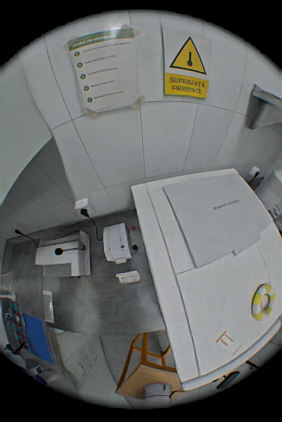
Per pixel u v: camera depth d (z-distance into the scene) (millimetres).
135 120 247
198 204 239
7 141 76
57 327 323
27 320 292
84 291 468
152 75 145
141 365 240
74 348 374
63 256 459
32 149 138
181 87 169
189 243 194
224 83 139
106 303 433
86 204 447
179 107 225
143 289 466
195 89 170
